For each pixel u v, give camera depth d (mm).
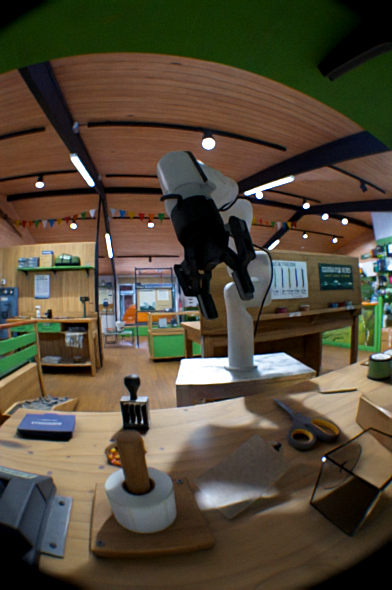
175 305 9247
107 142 2112
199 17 112
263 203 5172
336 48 116
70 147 1667
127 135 1989
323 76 156
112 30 117
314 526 112
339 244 7823
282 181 2628
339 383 482
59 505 141
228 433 343
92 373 3184
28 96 950
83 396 2376
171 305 6177
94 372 3194
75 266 3511
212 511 166
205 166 404
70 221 5121
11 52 89
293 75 184
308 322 1816
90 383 2861
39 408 1386
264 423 363
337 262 1962
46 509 121
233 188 588
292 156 2322
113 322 8520
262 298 794
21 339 1774
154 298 6076
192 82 1144
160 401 2378
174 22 118
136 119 1665
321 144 1828
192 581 66
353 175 2421
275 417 379
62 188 3931
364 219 5573
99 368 3654
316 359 1957
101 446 292
